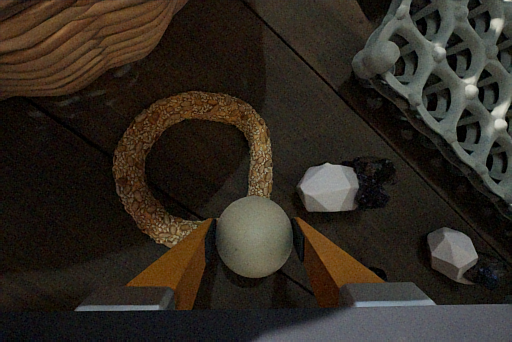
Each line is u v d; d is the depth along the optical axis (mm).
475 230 338
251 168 228
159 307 72
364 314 62
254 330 57
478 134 287
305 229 148
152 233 197
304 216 257
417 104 235
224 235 149
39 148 189
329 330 57
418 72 247
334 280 91
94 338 55
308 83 259
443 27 258
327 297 98
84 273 197
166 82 217
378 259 285
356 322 59
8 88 123
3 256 181
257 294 240
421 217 306
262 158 225
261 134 225
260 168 224
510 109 306
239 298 235
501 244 352
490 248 345
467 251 265
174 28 219
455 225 324
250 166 231
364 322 59
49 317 61
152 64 214
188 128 222
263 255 142
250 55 241
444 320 59
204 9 228
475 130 287
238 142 236
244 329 57
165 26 150
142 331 57
